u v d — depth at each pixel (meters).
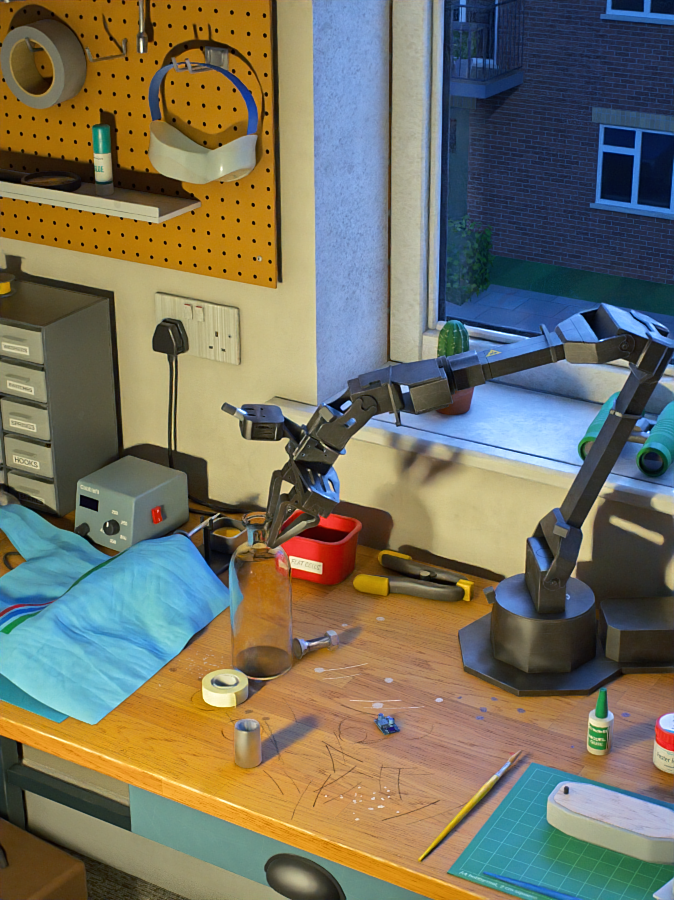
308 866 1.751
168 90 2.223
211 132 2.210
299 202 2.205
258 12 2.105
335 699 1.961
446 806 1.766
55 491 2.395
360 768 1.831
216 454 2.442
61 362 2.340
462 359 1.887
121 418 2.518
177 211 2.218
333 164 2.214
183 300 2.359
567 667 1.994
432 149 2.322
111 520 2.298
